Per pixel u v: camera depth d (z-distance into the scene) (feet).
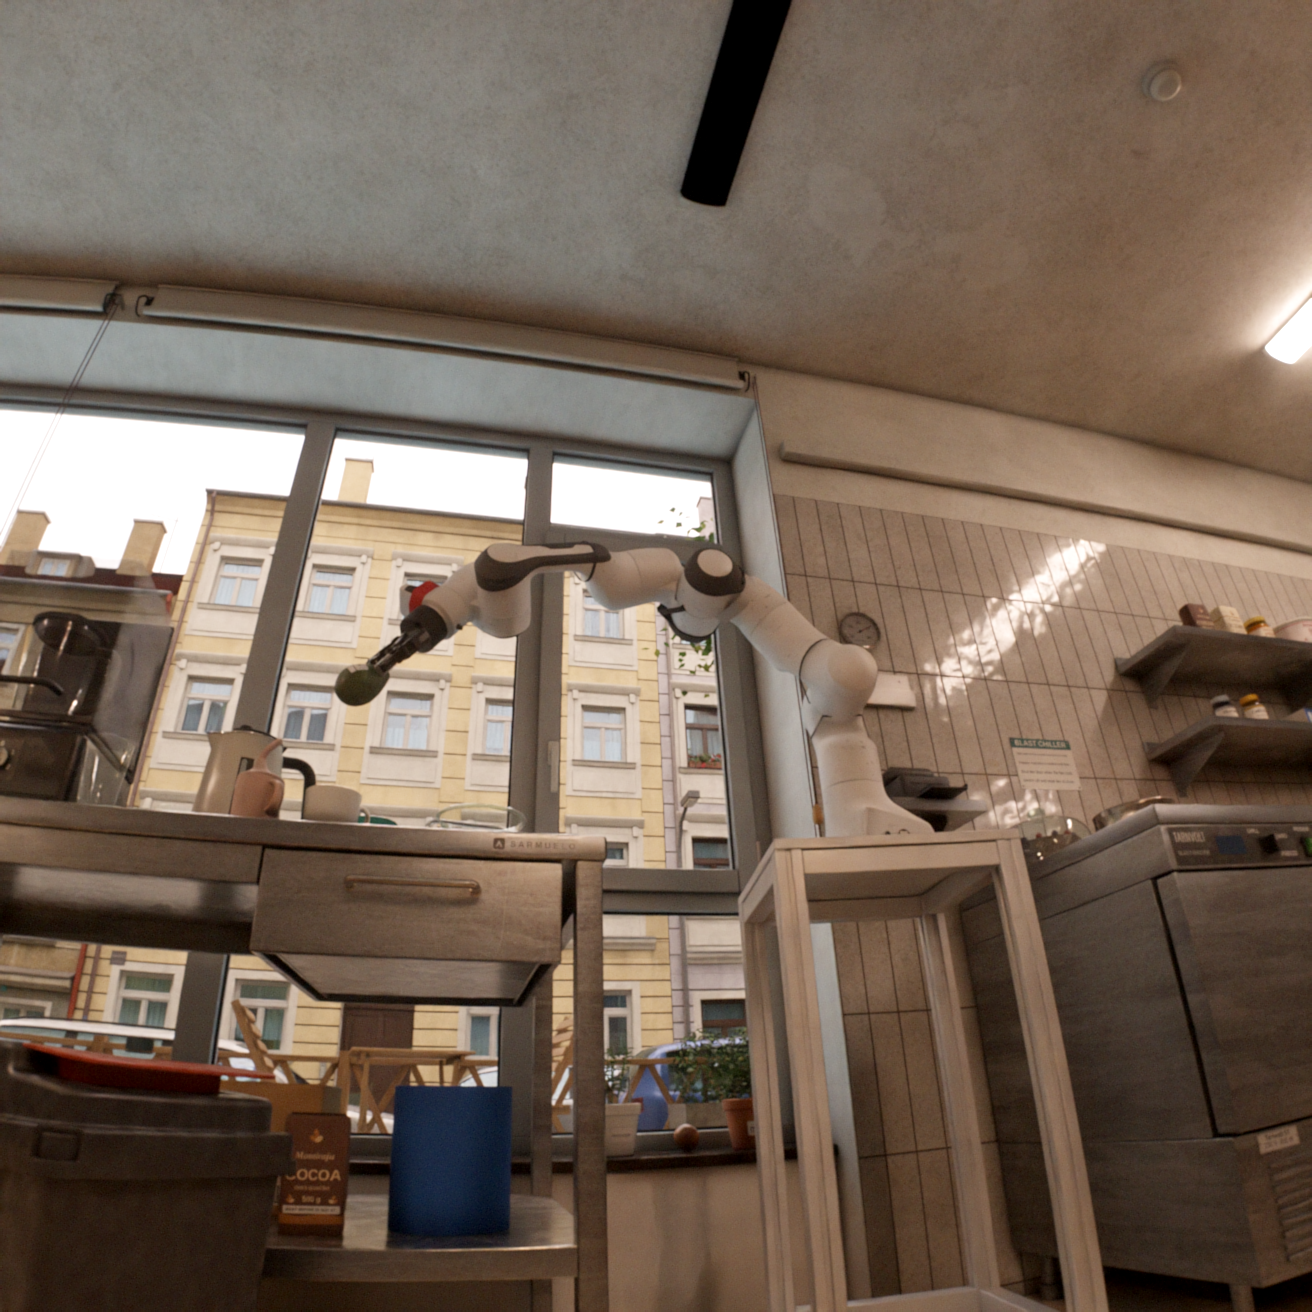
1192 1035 4.099
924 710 7.404
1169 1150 4.080
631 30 6.144
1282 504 10.735
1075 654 8.206
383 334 8.114
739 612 5.201
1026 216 7.655
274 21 5.849
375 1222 3.655
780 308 8.653
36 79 5.934
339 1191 3.295
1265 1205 3.542
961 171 7.256
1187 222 7.615
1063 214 7.618
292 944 3.487
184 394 8.529
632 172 7.258
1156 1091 4.253
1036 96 6.586
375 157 6.978
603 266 8.138
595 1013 3.636
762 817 7.646
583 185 7.353
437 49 6.188
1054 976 5.254
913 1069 5.751
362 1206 4.217
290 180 7.094
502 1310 4.731
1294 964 4.251
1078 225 7.720
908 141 7.009
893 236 7.887
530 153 7.051
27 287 7.521
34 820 3.435
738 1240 5.240
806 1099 3.331
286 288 8.125
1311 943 4.351
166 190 7.031
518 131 6.863
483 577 4.608
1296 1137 3.757
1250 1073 3.850
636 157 7.130
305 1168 3.295
